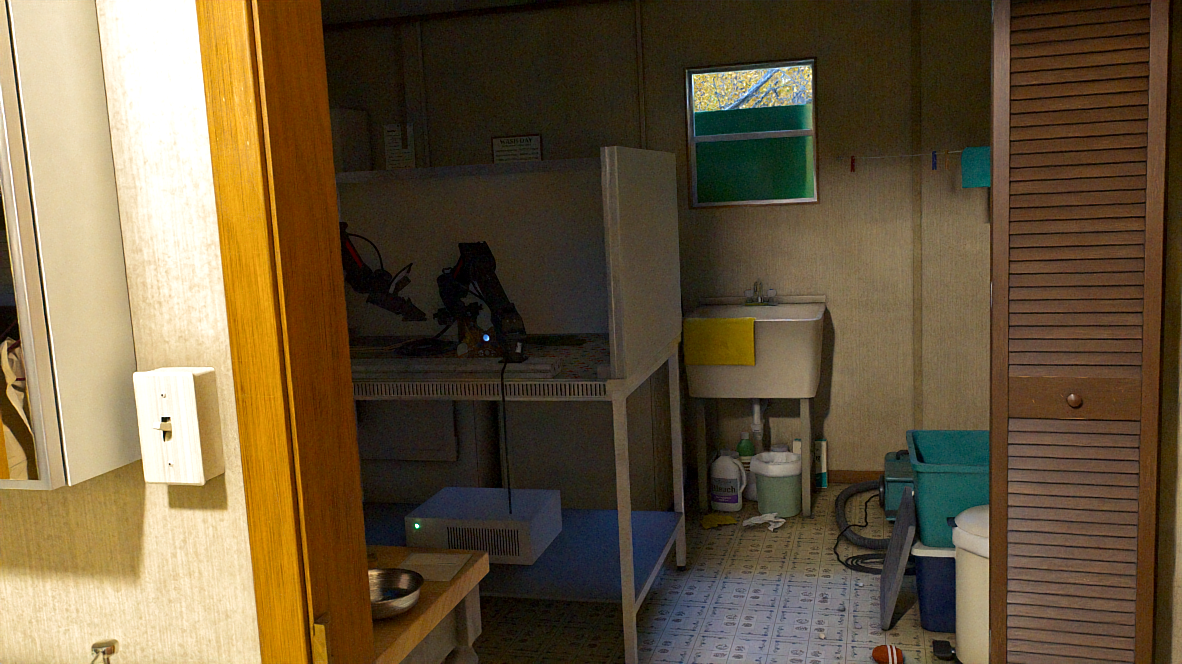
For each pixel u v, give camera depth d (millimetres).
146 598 1115
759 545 4052
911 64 4480
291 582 1048
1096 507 2420
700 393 4373
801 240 4715
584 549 3446
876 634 3214
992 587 2522
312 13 1073
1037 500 2466
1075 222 2353
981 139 4450
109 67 1030
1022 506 2485
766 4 4604
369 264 4008
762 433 4597
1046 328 2407
